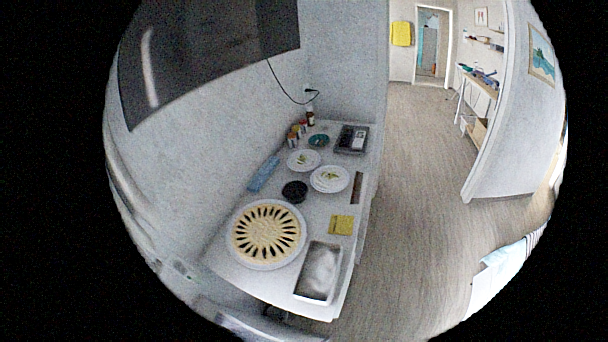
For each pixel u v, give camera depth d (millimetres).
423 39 5663
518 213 1037
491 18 1823
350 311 741
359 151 865
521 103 833
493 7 1630
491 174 1180
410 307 693
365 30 967
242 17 465
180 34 275
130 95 176
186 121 398
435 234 1194
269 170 744
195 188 428
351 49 1047
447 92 4049
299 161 775
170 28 239
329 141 954
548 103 684
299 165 758
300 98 1115
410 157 2085
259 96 728
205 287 343
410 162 2009
